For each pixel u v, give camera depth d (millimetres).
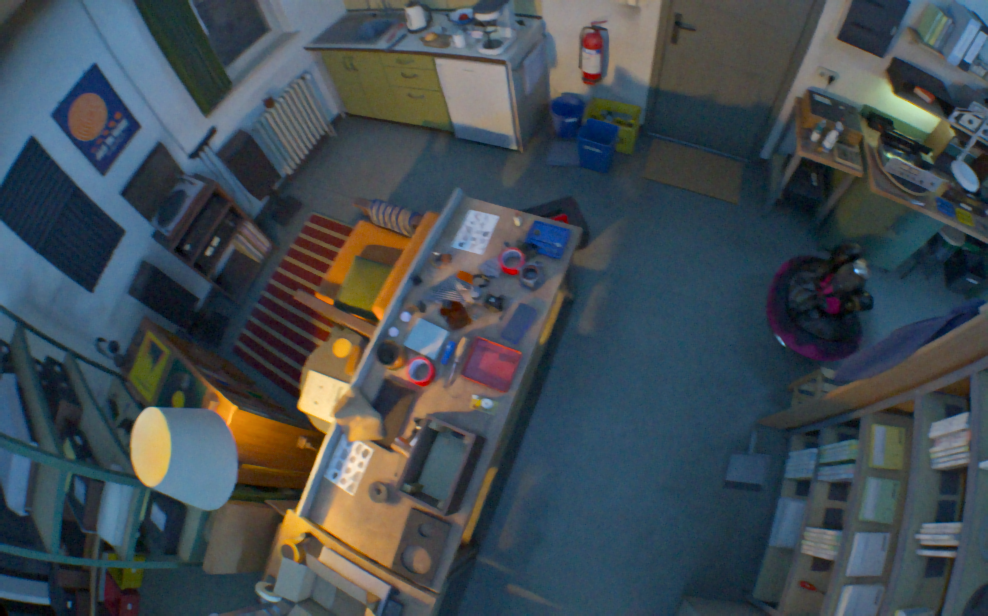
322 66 2911
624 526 1835
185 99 1762
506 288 1661
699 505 1883
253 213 2711
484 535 1792
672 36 2445
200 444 800
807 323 1932
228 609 1259
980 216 1933
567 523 1844
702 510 1867
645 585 1658
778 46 2224
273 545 1216
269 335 2304
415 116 3089
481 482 1272
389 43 2520
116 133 1296
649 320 2443
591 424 2126
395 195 2922
